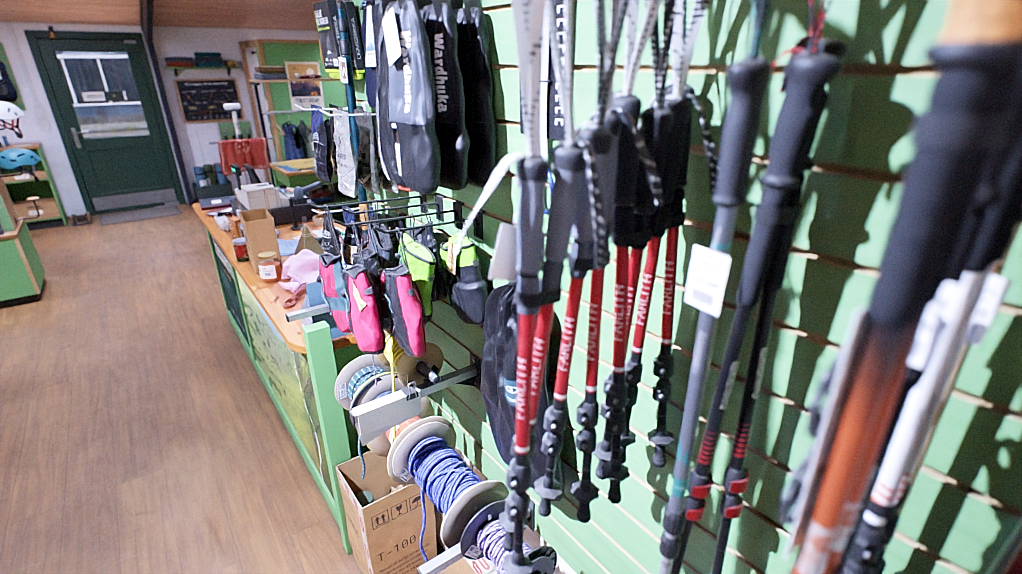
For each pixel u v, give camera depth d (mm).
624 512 1015
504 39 956
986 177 310
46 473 2458
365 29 1301
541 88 884
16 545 2092
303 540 2108
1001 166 307
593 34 786
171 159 6911
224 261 3313
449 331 1456
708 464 689
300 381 2125
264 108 7380
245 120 7287
